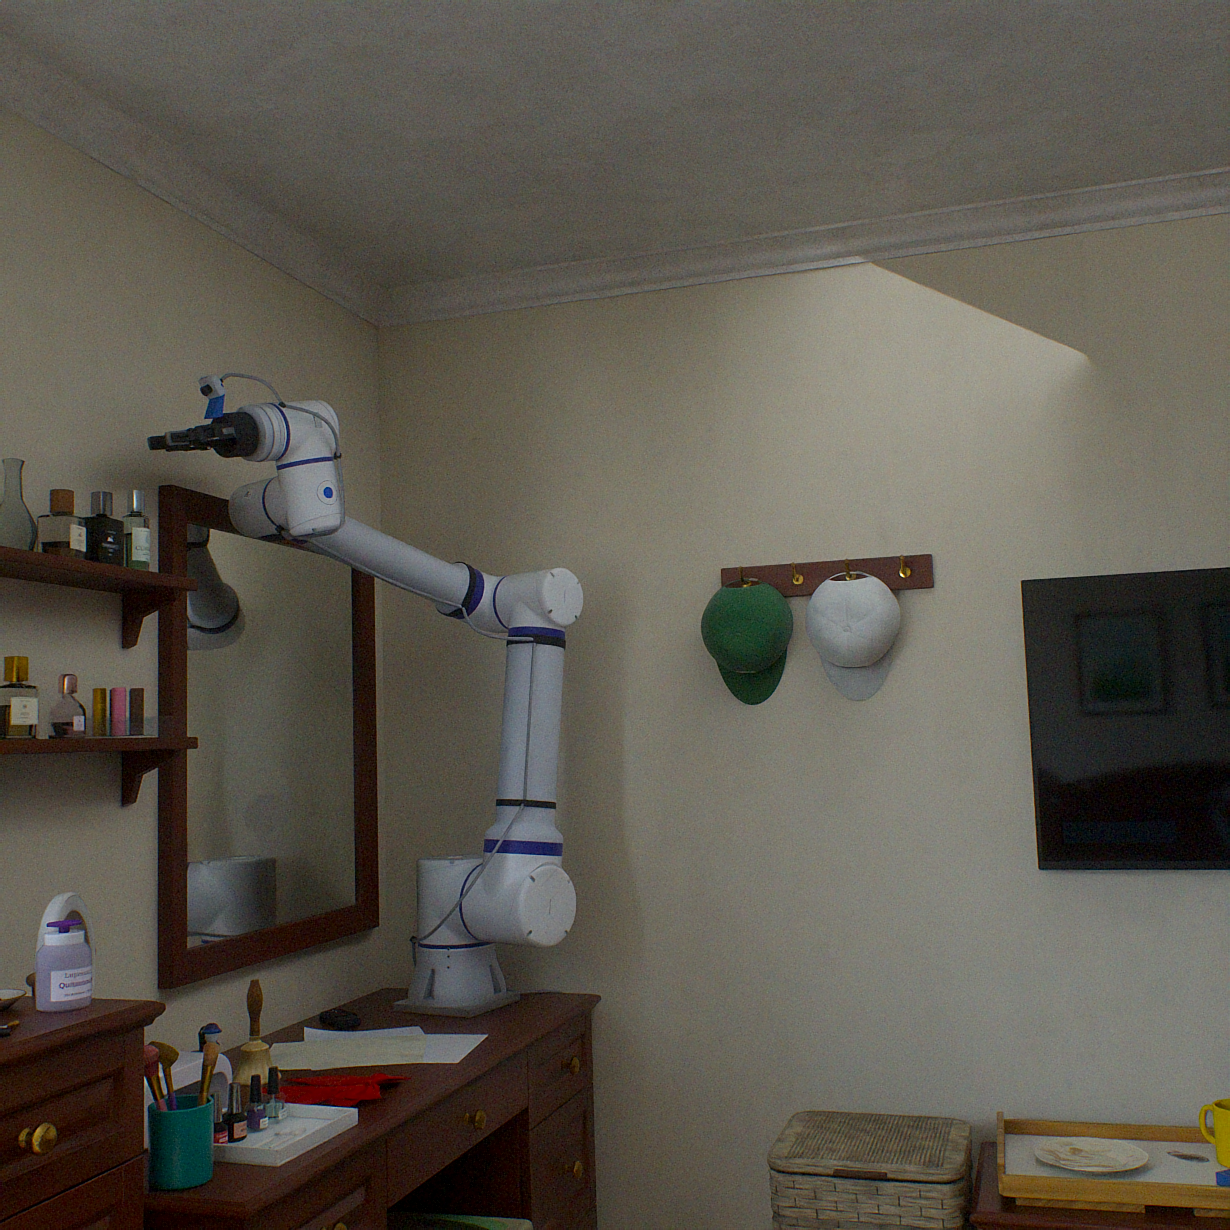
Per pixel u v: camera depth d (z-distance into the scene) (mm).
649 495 2949
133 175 2326
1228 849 2483
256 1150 1748
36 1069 1440
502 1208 2469
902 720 2742
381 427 3166
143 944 2242
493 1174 2480
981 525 2726
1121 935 2582
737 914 2813
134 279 2323
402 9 1940
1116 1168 2291
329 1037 2496
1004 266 2755
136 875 2235
